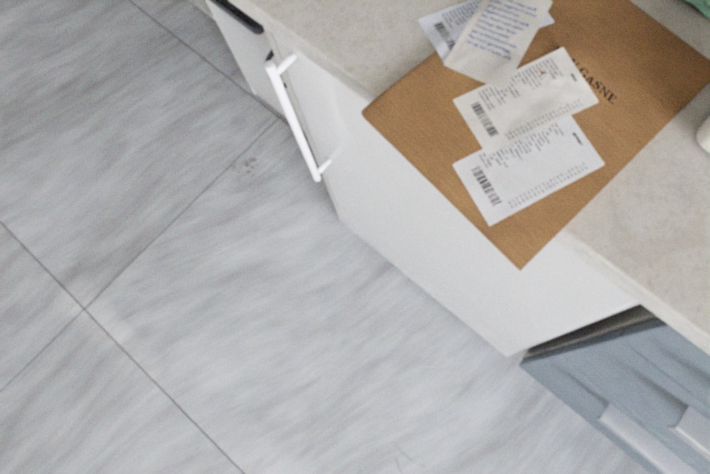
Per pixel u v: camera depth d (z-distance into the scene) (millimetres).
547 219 437
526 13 508
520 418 1224
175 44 1597
